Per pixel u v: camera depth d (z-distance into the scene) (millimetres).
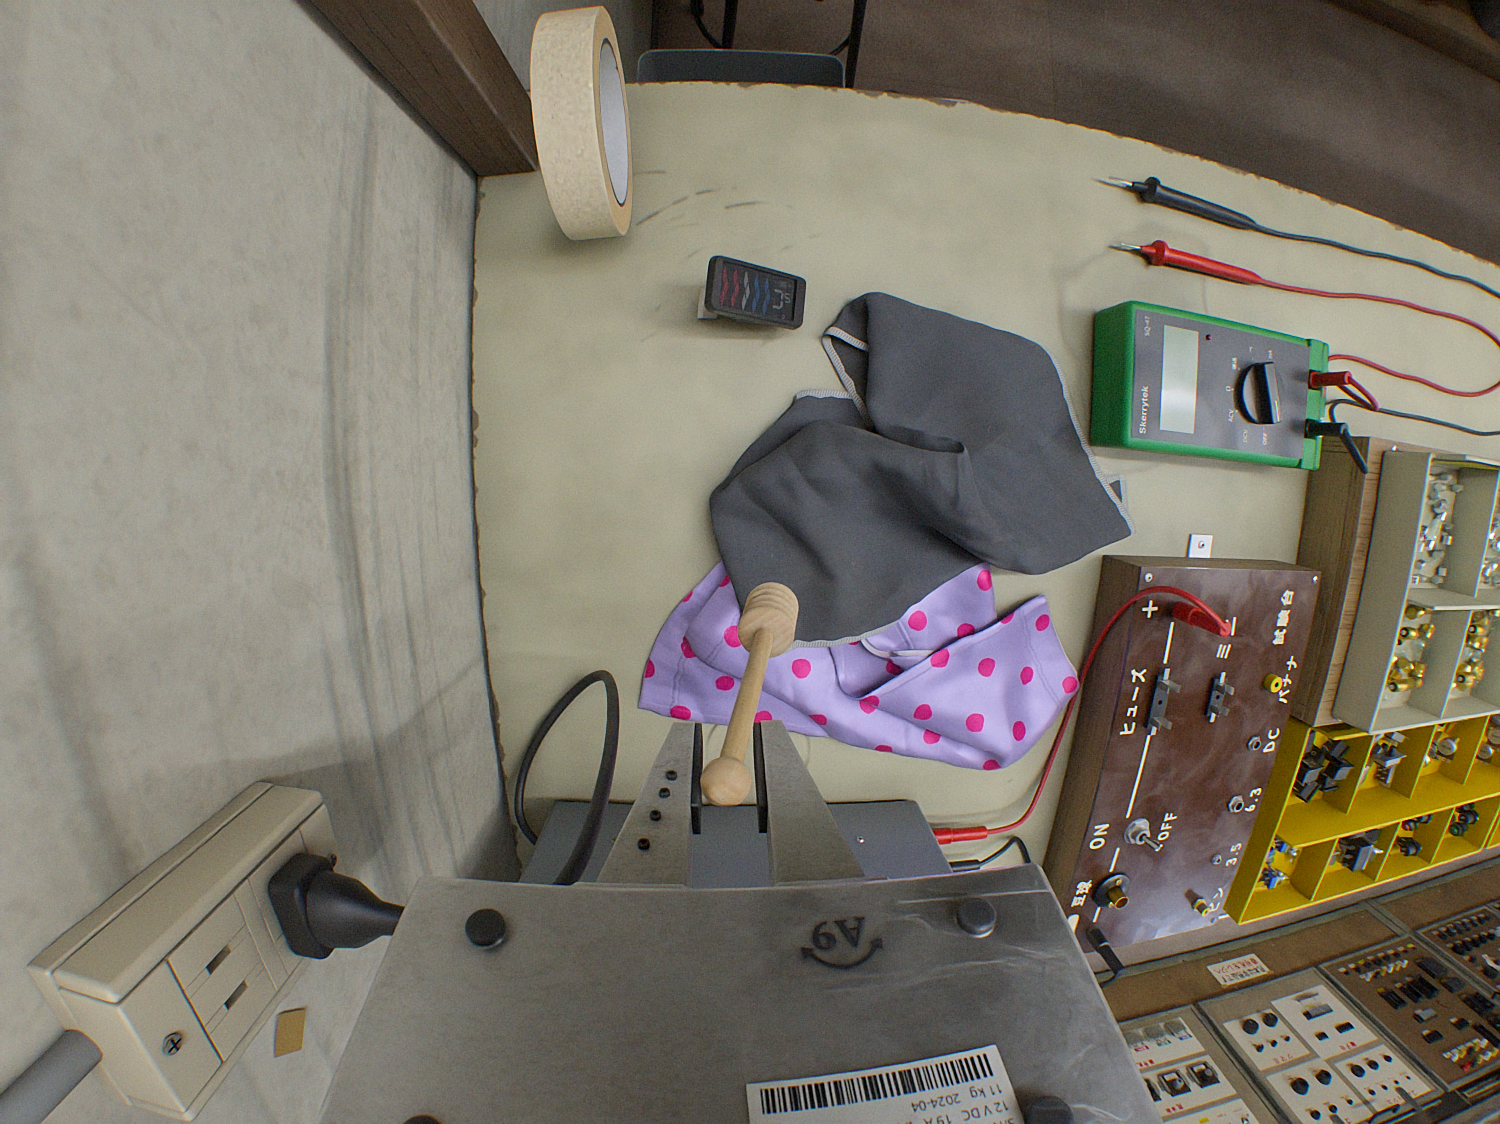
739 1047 65
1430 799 382
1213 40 911
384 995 66
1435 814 418
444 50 174
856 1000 71
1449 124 940
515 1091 57
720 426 331
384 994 66
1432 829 418
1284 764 377
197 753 133
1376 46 899
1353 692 320
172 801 122
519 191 295
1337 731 345
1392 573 292
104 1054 80
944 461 276
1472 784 391
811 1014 69
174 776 124
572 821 350
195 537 135
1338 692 333
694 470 336
